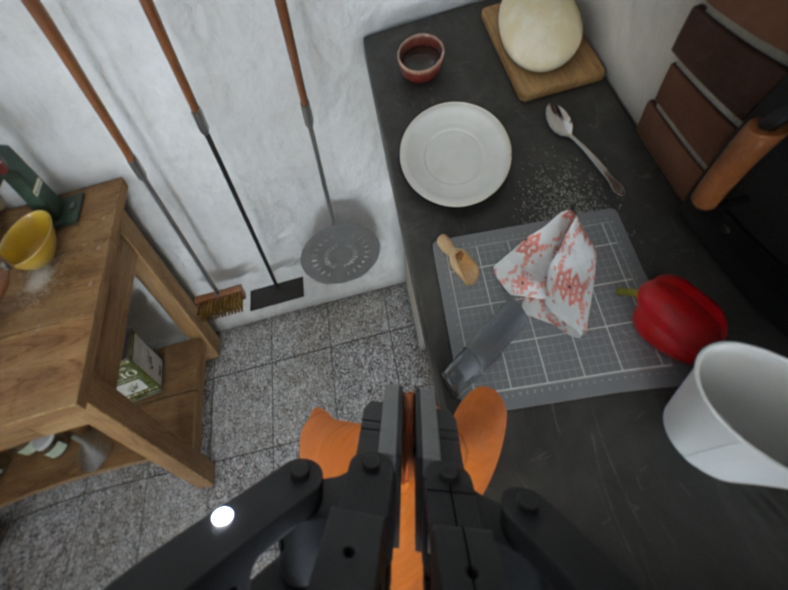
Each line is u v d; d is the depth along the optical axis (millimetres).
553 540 91
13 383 926
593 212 680
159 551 88
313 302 1779
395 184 781
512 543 96
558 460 527
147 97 1045
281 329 1768
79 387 895
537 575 94
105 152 1132
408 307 1718
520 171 746
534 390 568
